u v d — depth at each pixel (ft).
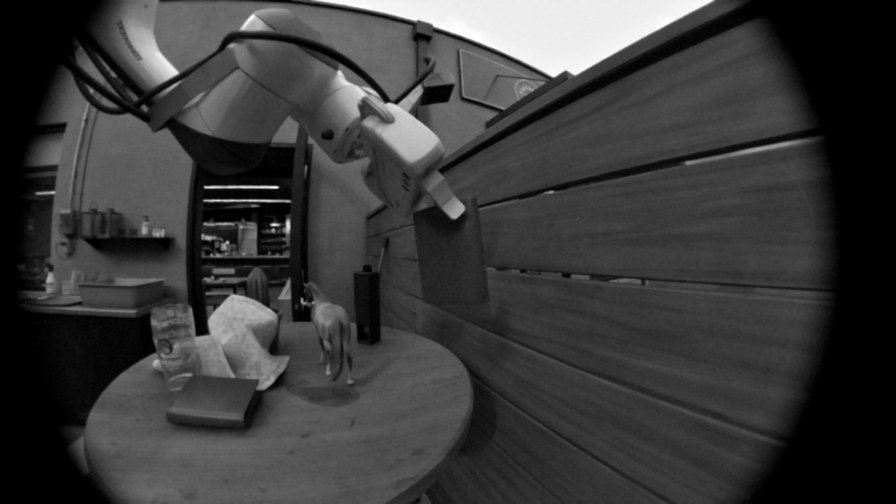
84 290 2.746
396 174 0.763
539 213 1.432
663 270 0.777
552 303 1.332
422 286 0.978
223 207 32.491
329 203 6.337
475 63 8.094
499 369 1.736
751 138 0.443
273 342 1.519
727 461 0.417
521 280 1.575
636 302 0.881
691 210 0.669
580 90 1.068
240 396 0.815
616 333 0.957
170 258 4.641
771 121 0.374
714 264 0.593
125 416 0.553
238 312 1.384
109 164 3.785
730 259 0.541
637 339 0.858
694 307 0.652
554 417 1.223
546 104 1.268
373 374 1.354
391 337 2.018
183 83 0.480
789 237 0.367
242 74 0.527
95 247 3.611
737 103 0.459
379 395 1.129
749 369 0.441
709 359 0.573
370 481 0.592
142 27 0.394
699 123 0.597
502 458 1.592
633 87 0.816
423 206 1.117
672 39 0.583
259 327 1.277
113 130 3.756
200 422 0.650
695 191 0.649
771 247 0.417
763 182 0.429
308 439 0.754
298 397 1.033
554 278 1.332
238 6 4.920
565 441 1.126
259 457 0.609
